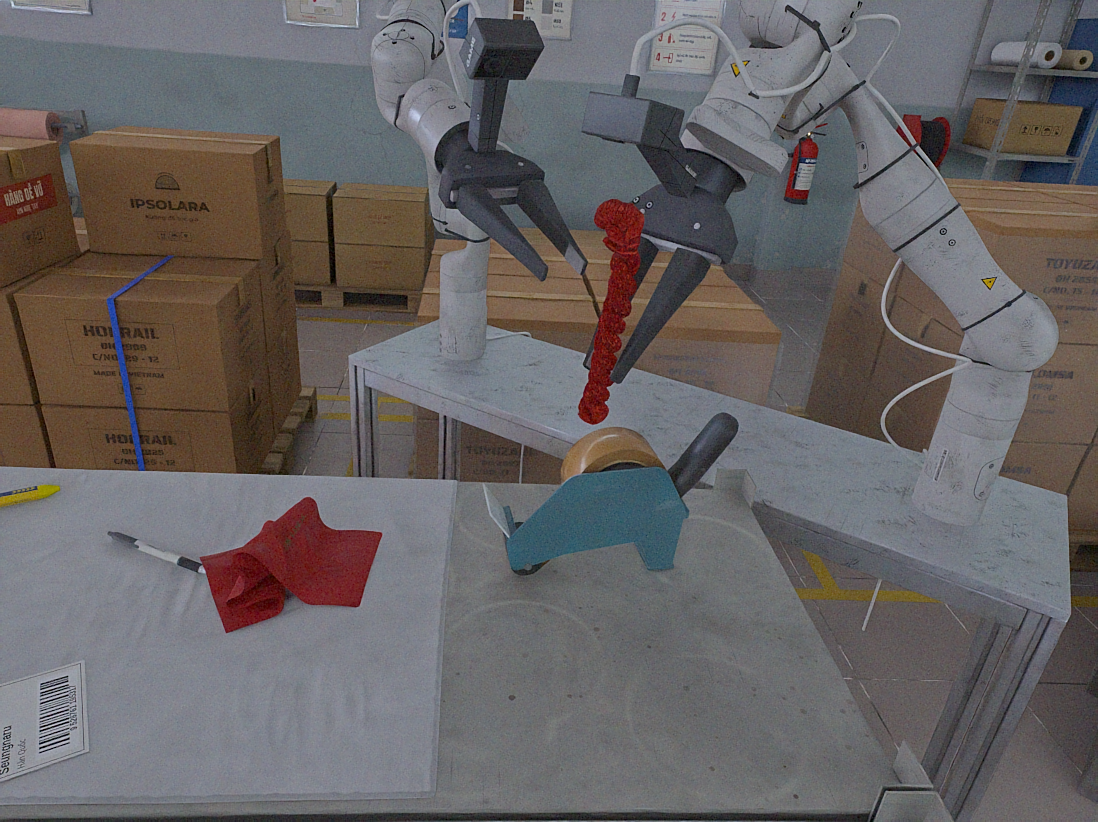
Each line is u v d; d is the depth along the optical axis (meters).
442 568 0.780
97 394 2.169
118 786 0.543
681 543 0.849
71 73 4.709
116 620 0.685
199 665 0.645
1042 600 0.954
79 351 2.109
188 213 2.362
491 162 0.783
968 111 5.083
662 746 0.604
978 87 5.020
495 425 1.345
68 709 0.597
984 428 1.028
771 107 0.674
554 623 0.720
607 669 0.672
